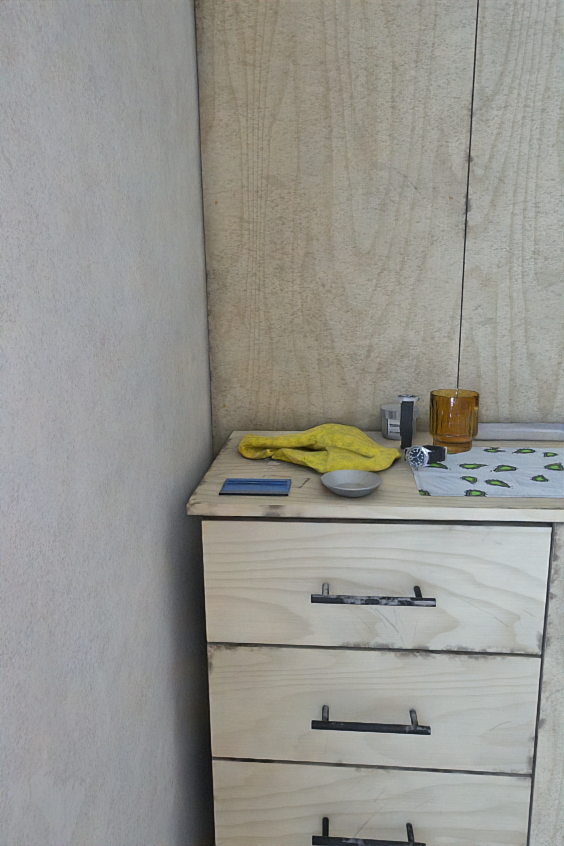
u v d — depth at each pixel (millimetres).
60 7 584
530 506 838
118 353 740
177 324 1020
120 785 757
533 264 1185
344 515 854
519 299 1201
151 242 873
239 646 930
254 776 978
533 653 891
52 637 570
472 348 1229
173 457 998
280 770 971
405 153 1161
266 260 1225
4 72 485
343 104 1151
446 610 888
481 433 1170
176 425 1016
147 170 854
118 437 742
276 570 897
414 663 911
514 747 927
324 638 914
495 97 1128
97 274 674
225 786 986
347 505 852
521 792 943
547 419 1247
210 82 1163
